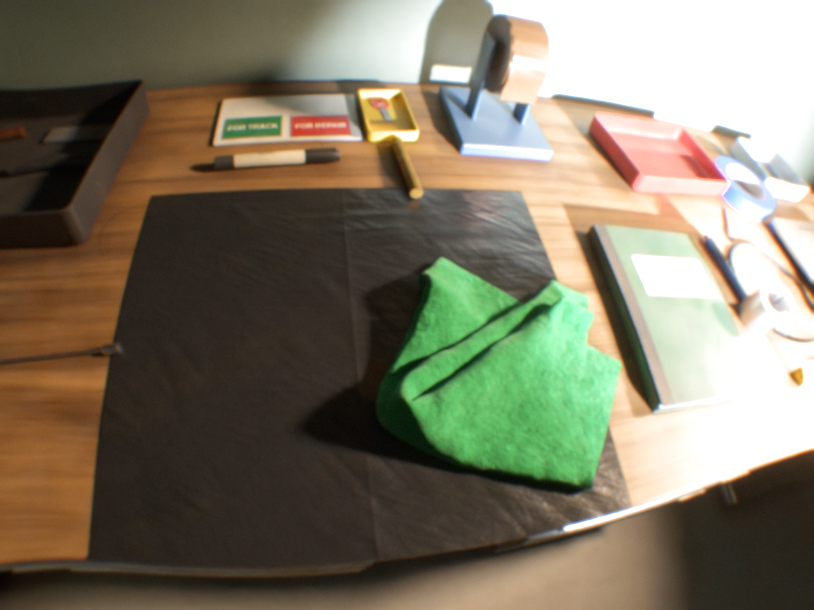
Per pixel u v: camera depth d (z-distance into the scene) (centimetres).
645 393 37.1
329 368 34.5
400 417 30.2
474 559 106.7
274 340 35.2
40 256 36.2
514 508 30.1
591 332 40.1
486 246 44.1
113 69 49.9
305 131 50.3
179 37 49.0
